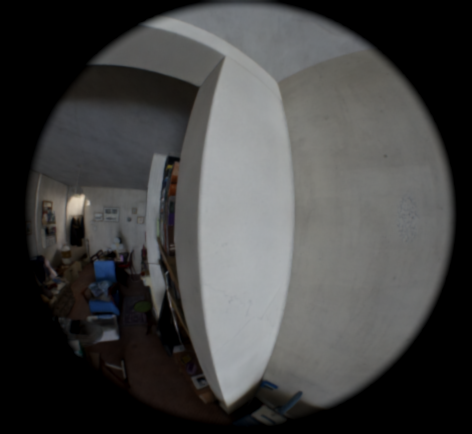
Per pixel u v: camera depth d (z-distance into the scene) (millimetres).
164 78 347
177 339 798
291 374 269
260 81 322
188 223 229
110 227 2376
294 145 414
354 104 205
